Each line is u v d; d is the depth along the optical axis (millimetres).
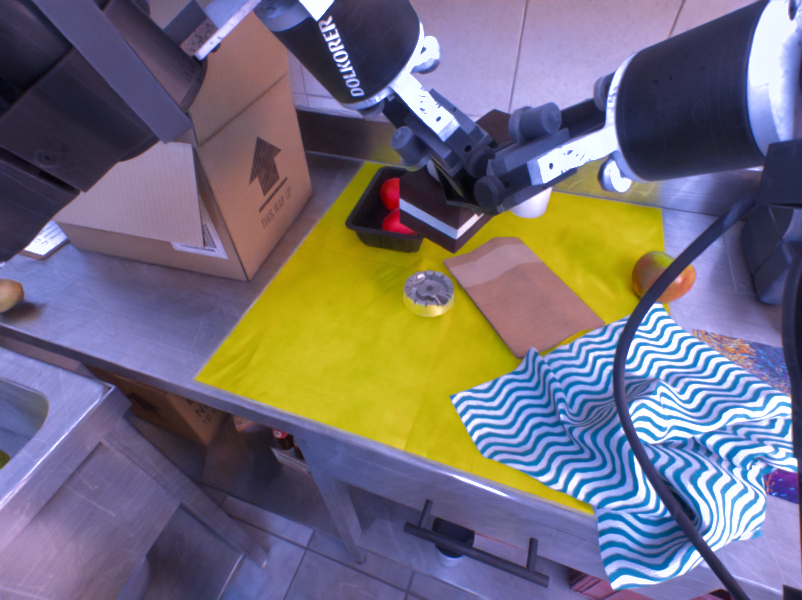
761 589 388
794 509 428
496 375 538
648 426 437
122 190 548
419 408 510
